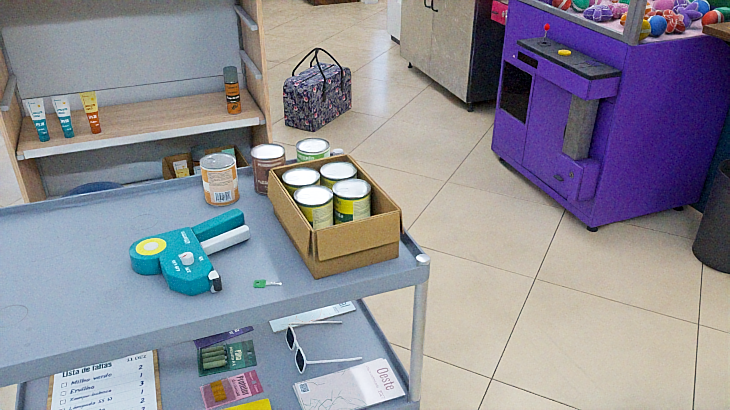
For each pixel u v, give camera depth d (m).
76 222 1.282
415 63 4.476
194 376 1.394
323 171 1.268
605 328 2.267
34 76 2.318
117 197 1.364
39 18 2.231
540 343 2.200
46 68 2.319
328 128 3.769
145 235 1.242
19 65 2.282
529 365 2.110
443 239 2.755
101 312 1.045
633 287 2.470
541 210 2.966
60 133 2.234
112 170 2.600
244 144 2.760
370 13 6.101
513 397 1.992
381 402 1.323
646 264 2.601
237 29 2.504
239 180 1.436
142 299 1.073
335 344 1.481
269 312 1.042
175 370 1.409
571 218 2.906
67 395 1.340
